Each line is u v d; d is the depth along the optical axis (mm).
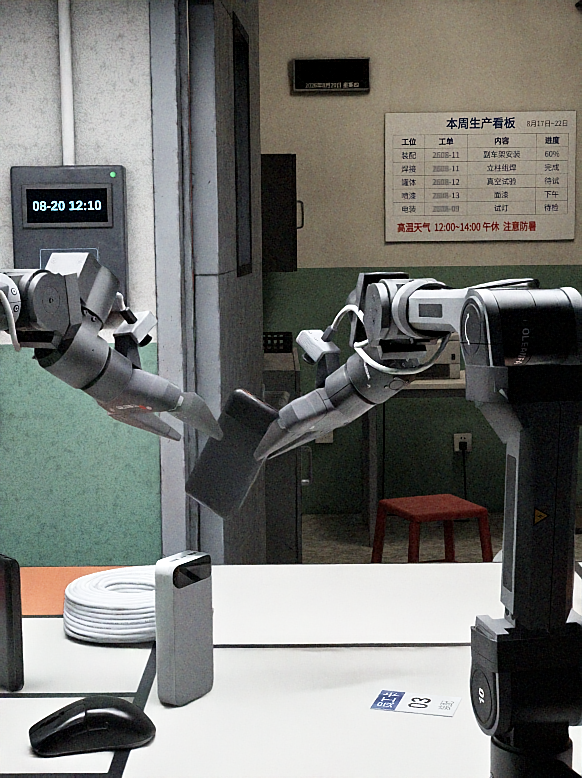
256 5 2838
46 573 1860
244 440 1426
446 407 6253
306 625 1599
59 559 2038
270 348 5210
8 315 1181
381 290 1244
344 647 1512
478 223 6134
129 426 2013
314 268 6167
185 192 2027
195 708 1323
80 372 1288
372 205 6133
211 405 2134
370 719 1288
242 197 2647
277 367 4508
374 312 1259
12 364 2000
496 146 6090
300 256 6160
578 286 6186
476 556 5451
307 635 1559
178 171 1961
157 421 1418
